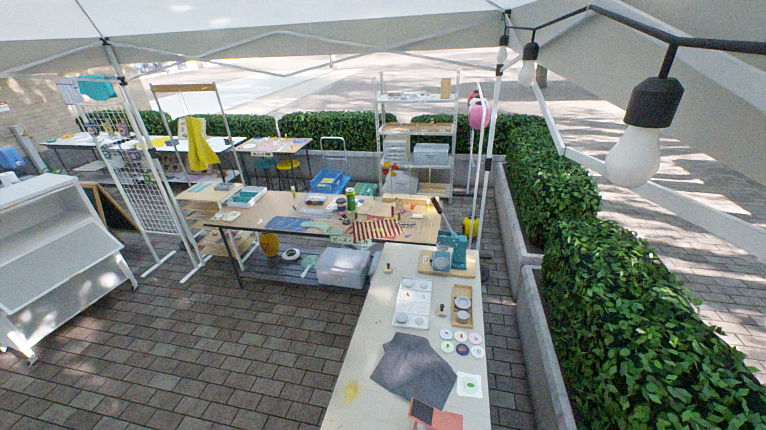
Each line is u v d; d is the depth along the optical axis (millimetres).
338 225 2300
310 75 16328
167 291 2802
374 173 4468
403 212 2399
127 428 1822
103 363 2203
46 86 5364
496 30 1890
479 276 1759
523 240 2416
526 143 2898
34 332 2209
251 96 11630
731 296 2415
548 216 2129
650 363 1024
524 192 2504
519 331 2219
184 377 2082
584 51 706
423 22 1953
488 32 1904
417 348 1318
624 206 3623
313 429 1764
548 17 1020
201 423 1824
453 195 4063
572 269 1540
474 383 1237
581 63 718
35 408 1953
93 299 2533
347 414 1165
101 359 2235
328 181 4247
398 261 1910
